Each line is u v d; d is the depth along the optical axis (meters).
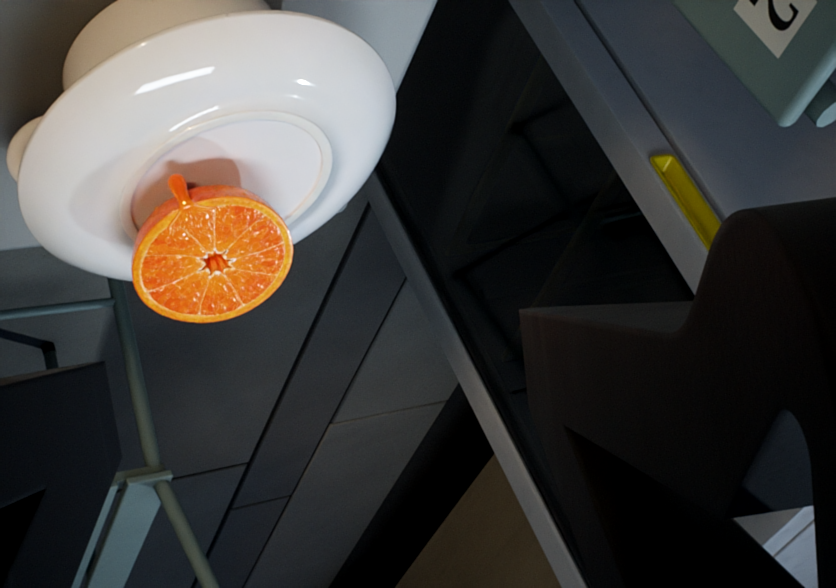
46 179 0.450
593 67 1.258
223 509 2.725
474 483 2.615
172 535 2.725
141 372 1.539
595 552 0.102
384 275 2.212
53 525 0.110
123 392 2.171
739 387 0.060
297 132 0.476
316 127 0.476
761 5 0.601
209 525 2.762
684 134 1.236
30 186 0.455
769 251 0.054
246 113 0.453
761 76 0.612
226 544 2.884
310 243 2.037
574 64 1.266
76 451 0.116
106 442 0.123
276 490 2.757
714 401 0.065
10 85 0.491
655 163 1.193
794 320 0.052
